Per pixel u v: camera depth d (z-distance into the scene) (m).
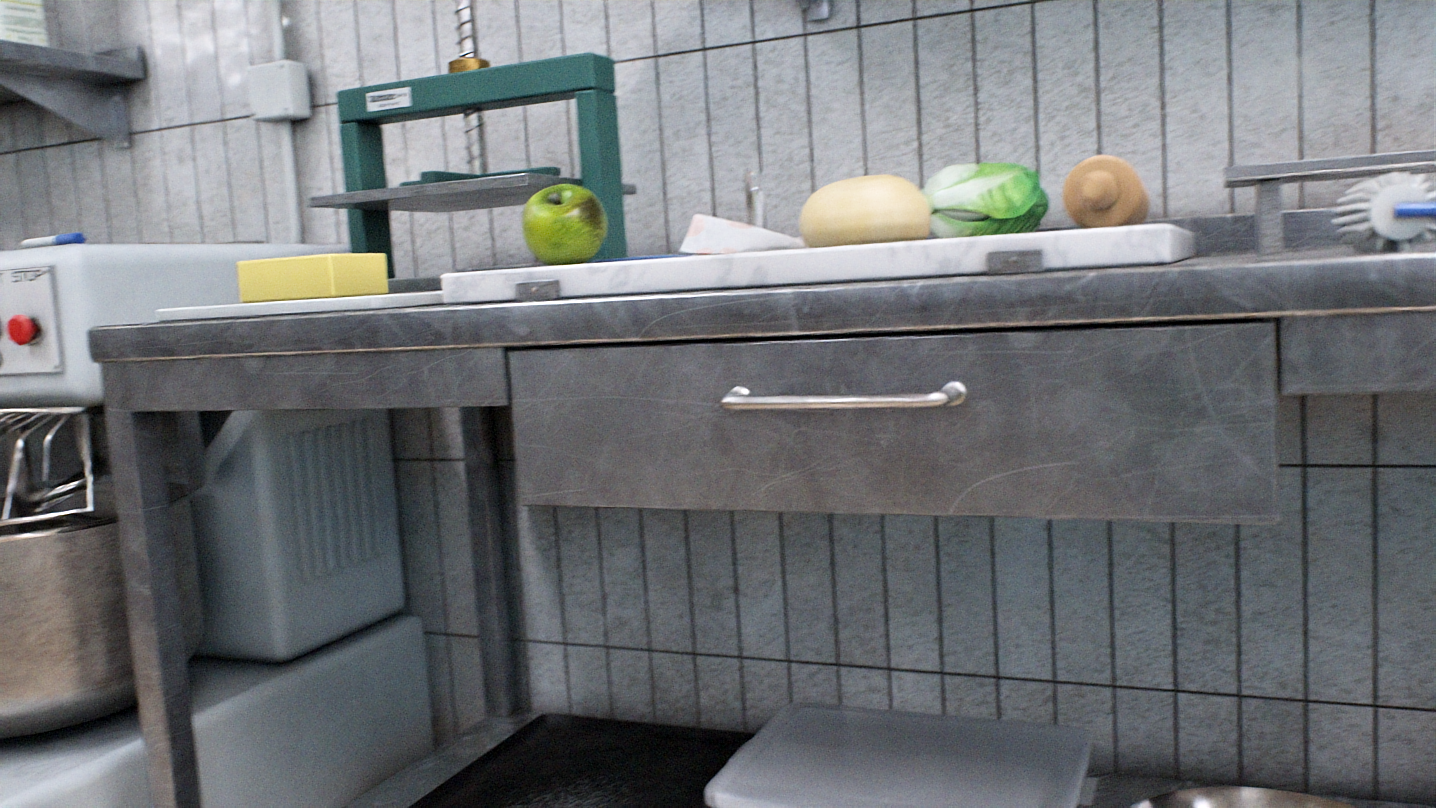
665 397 1.024
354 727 1.809
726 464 1.008
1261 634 1.512
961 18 1.569
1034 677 1.635
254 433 1.694
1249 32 1.436
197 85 2.105
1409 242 0.818
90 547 1.434
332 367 1.166
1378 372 0.806
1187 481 0.863
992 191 1.300
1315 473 1.465
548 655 1.951
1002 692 1.655
